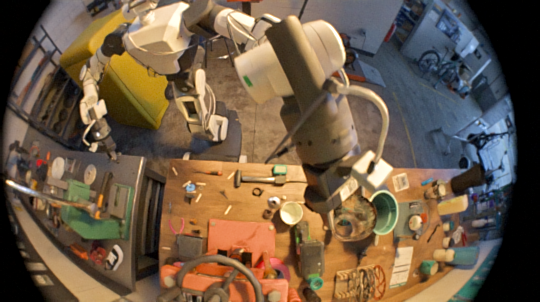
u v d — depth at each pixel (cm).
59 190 62.6
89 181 66.4
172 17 39.6
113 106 138.3
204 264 33.2
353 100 196.3
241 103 190.6
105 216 60.9
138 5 29.6
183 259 57.3
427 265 45.9
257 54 16.3
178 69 61.3
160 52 47.0
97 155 72.4
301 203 64.9
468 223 54.0
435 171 70.1
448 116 202.4
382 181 14.3
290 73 13.5
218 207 65.4
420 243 56.1
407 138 179.1
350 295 47.3
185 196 66.6
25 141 66.8
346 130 17.3
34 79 55.3
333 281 54.1
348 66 206.2
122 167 70.3
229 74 207.5
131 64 111.2
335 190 21.5
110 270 51.0
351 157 19.5
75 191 34.0
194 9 38.9
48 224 50.0
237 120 163.1
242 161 145.8
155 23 39.3
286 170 68.4
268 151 170.4
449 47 168.1
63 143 146.1
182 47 49.6
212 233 60.3
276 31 11.7
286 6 180.7
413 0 232.9
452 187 63.9
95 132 51.2
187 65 62.5
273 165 71.6
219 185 68.5
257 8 187.0
